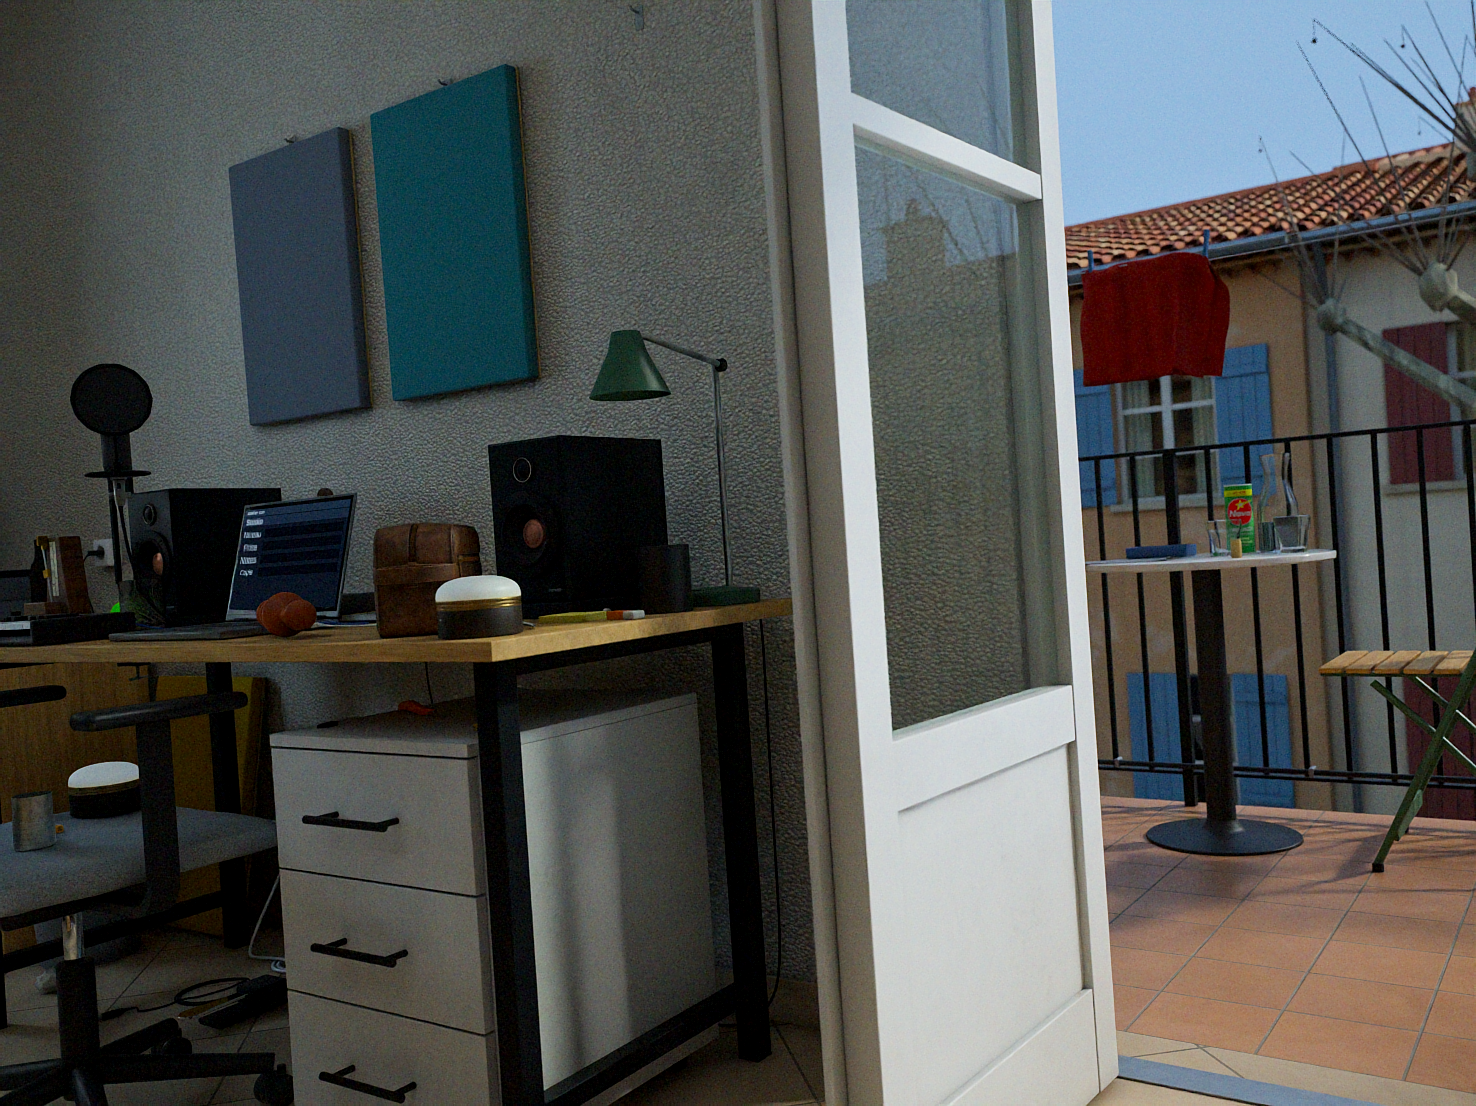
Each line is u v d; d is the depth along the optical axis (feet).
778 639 7.156
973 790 5.261
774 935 7.272
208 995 8.391
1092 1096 5.963
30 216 11.578
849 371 4.571
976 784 5.284
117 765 6.783
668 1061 6.392
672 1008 6.437
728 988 6.617
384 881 5.733
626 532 6.683
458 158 8.248
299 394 9.326
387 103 8.793
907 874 4.815
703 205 7.305
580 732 5.969
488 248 8.141
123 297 10.791
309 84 9.258
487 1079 5.408
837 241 4.546
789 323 4.565
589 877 5.974
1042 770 5.790
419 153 8.454
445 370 8.433
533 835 5.684
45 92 11.316
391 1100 5.554
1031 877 5.650
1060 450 6.003
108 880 5.734
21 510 11.948
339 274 8.991
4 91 11.714
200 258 10.135
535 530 6.446
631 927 6.205
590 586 6.430
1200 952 7.937
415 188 8.496
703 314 7.343
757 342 7.138
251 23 9.604
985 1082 5.148
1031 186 5.886
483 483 8.445
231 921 9.375
